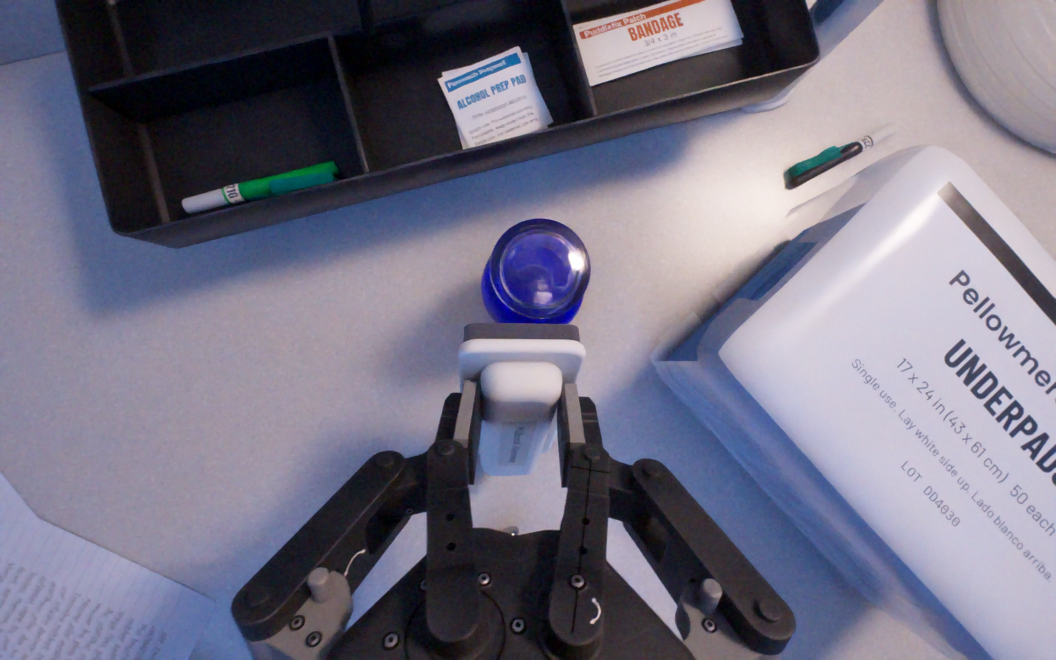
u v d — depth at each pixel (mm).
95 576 303
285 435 314
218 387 313
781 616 113
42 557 302
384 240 323
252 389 314
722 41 280
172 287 315
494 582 119
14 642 296
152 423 310
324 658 109
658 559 147
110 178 234
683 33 278
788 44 265
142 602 304
